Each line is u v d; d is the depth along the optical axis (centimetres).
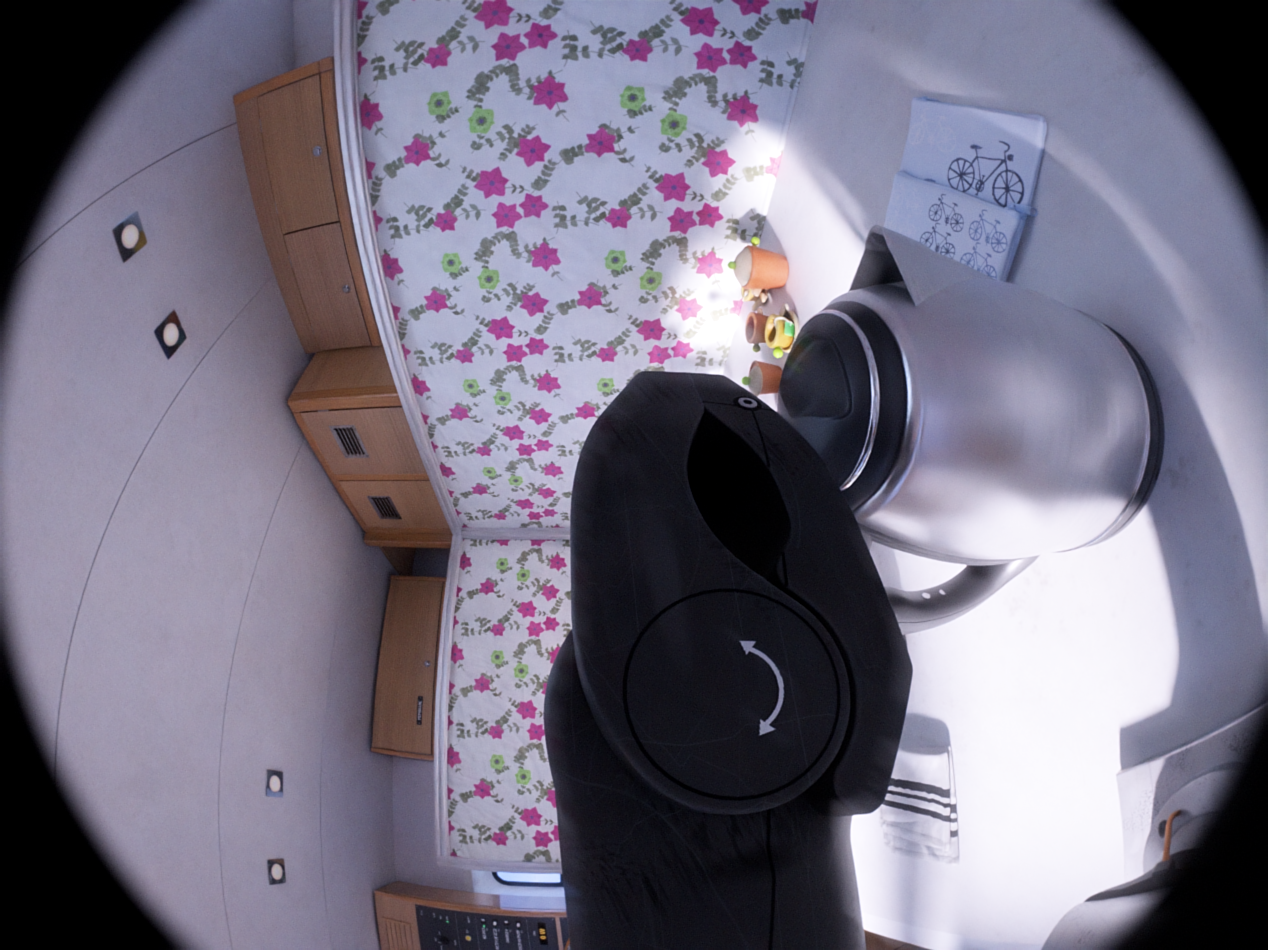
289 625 101.6
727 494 12.4
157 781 33.7
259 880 48.1
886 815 35.9
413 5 32.7
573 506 8.9
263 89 47.8
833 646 7.3
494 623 125.3
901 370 13.5
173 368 56.6
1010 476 13.0
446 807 88.5
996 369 12.4
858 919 5.1
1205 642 8.9
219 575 73.4
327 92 56.4
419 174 57.4
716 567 8.2
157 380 51.9
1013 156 20.1
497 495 129.1
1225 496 8.8
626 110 54.5
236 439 82.9
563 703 7.3
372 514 148.5
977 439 12.8
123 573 41.3
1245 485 7.3
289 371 106.5
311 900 62.4
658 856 5.6
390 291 74.1
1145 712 12.1
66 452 27.3
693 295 84.5
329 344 114.1
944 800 28.1
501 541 142.8
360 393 106.1
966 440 12.9
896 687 6.8
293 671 98.7
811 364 17.5
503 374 95.1
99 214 22.8
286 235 82.5
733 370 93.9
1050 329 12.6
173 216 44.2
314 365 111.9
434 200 61.9
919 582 38.5
